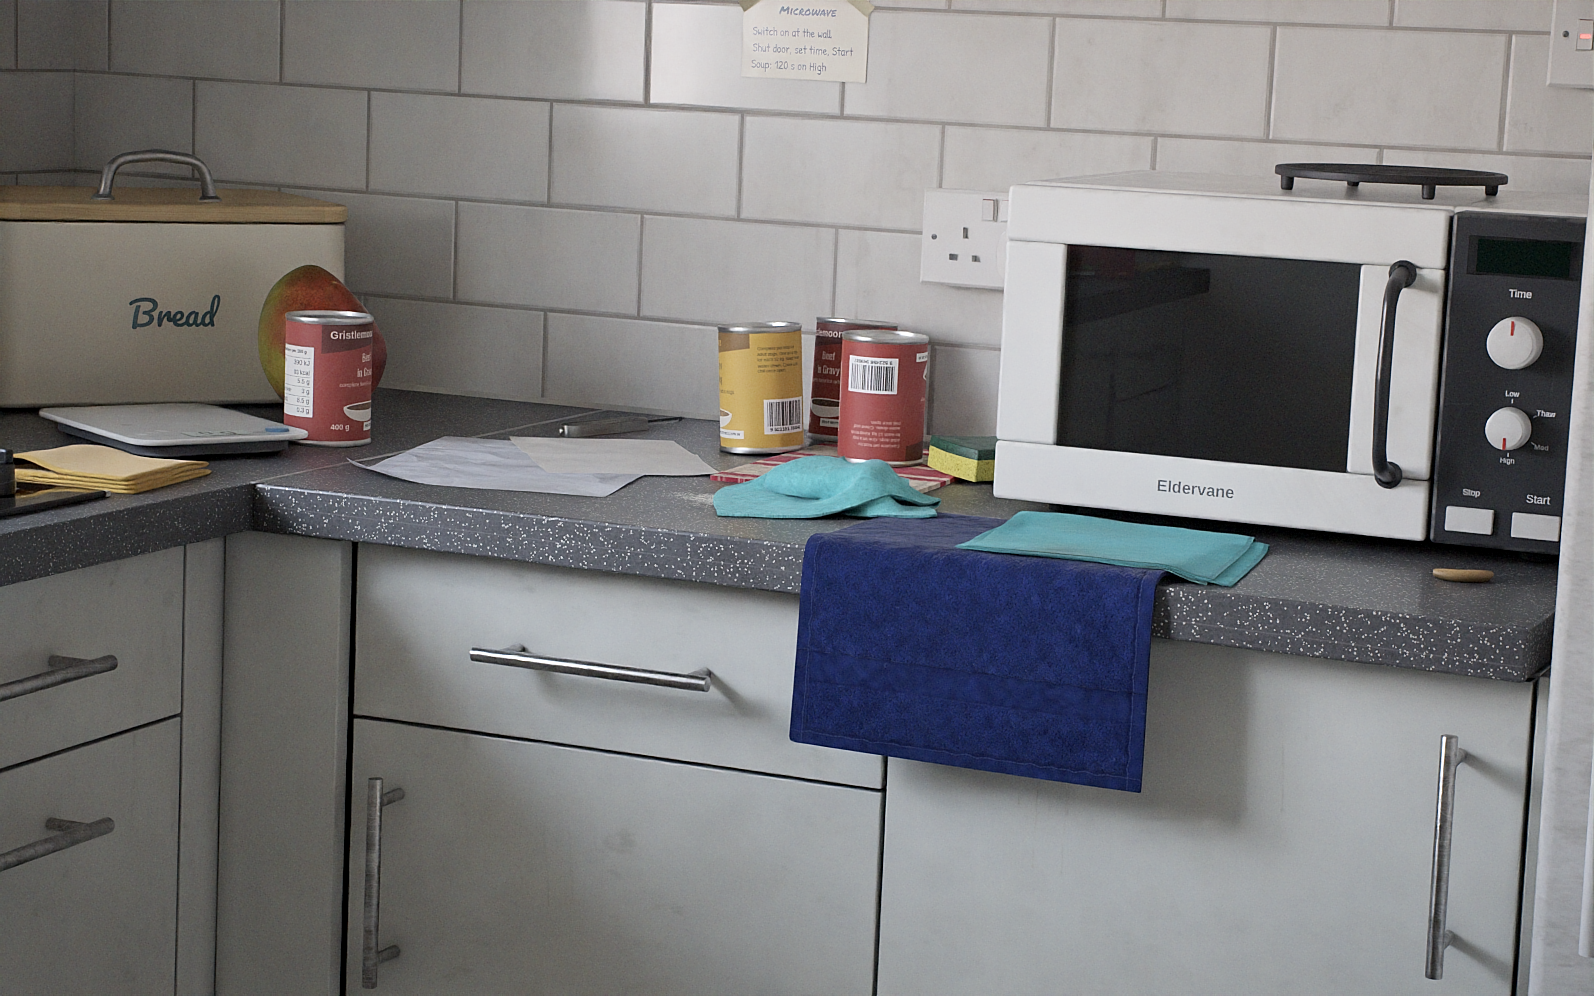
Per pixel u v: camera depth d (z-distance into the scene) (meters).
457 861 2.630
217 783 2.692
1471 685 2.280
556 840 2.591
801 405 2.908
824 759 2.488
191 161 3.056
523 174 3.181
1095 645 2.335
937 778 2.452
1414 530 2.478
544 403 3.195
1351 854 2.329
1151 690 2.375
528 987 2.617
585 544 2.505
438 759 2.627
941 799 2.452
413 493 2.598
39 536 2.375
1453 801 2.255
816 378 2.978
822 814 2.494
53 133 3.355
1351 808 2.325
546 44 3.154
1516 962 2.303
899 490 2.589
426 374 3.250
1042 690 2.355
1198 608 2.311
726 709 2.517
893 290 3.038
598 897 2.582
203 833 2.681
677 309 3.130
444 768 2.625
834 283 3.061
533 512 2.528
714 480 2.736
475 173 3.202
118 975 2.593
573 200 3.162
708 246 3.109
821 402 2.971
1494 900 2.291
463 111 3.199
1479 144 2.805
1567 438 2.426
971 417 3.021
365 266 3.264
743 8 3.064
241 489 2.606
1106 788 2.343
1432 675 2.290
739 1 3.065
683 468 2.790
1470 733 2.284
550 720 2.581
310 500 2.600
